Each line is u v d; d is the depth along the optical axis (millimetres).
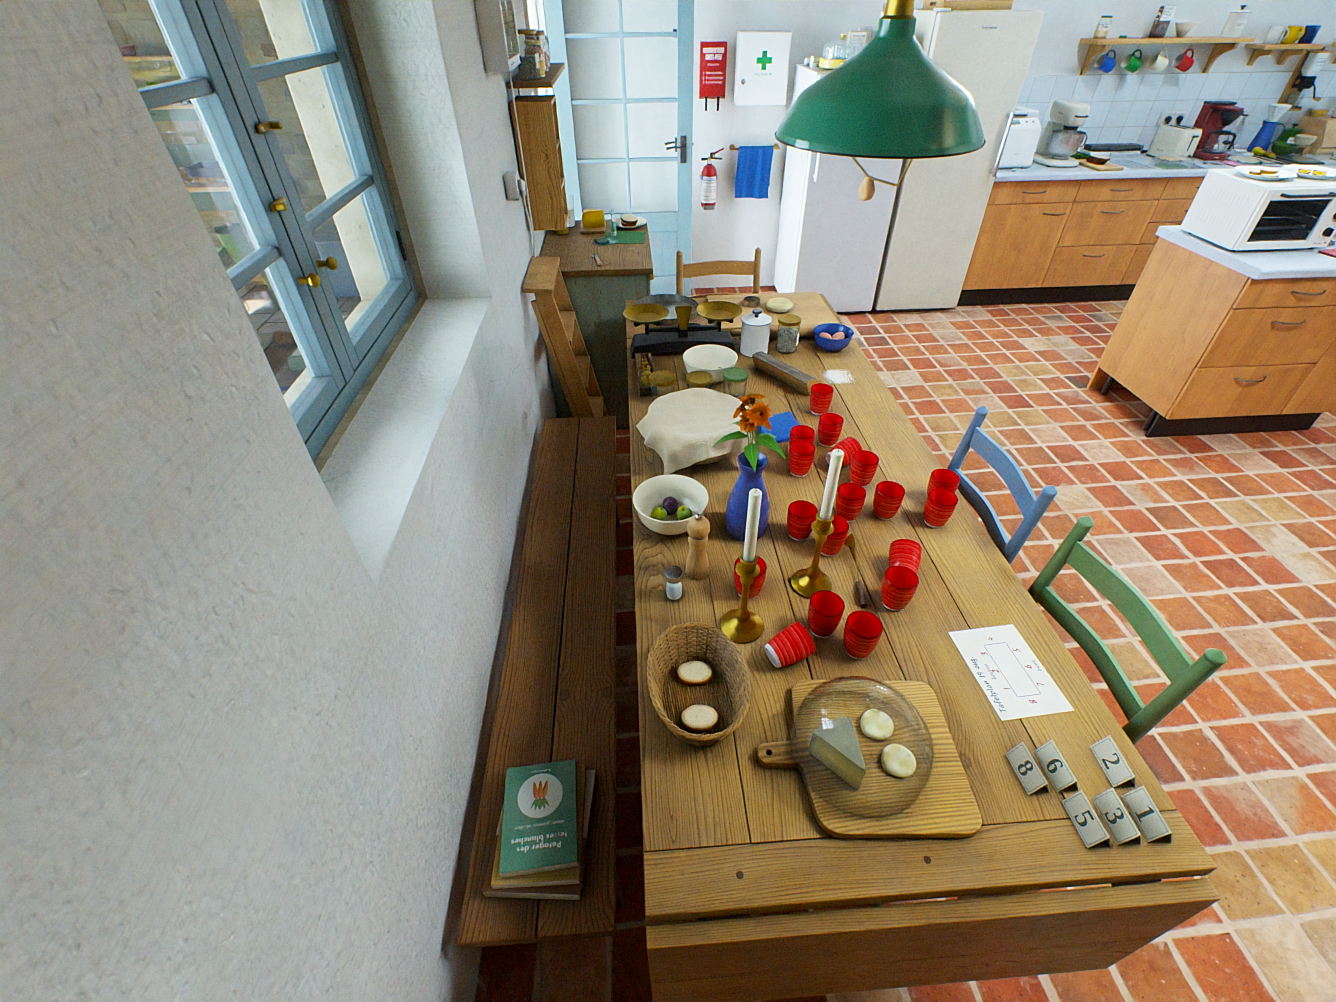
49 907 432
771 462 1787
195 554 591
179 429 578
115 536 504
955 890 937
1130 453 3114
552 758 1426
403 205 1717
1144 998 1436
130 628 513
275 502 723
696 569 1409
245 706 655
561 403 3188
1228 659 2157
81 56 492
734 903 924
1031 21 3387
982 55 3472
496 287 1970
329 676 824
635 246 2997
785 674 1233
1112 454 3108
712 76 3956
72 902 449
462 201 1722
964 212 4018
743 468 1409
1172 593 2393
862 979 1124
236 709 641
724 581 1428
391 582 1037
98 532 489
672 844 989
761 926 930
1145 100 4257
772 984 1100
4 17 432
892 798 1022
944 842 988
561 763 1335
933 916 938
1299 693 2051
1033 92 4177
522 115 2363
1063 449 3145
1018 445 3178
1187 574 2471
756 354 2186
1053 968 1175
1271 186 2564
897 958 1045
